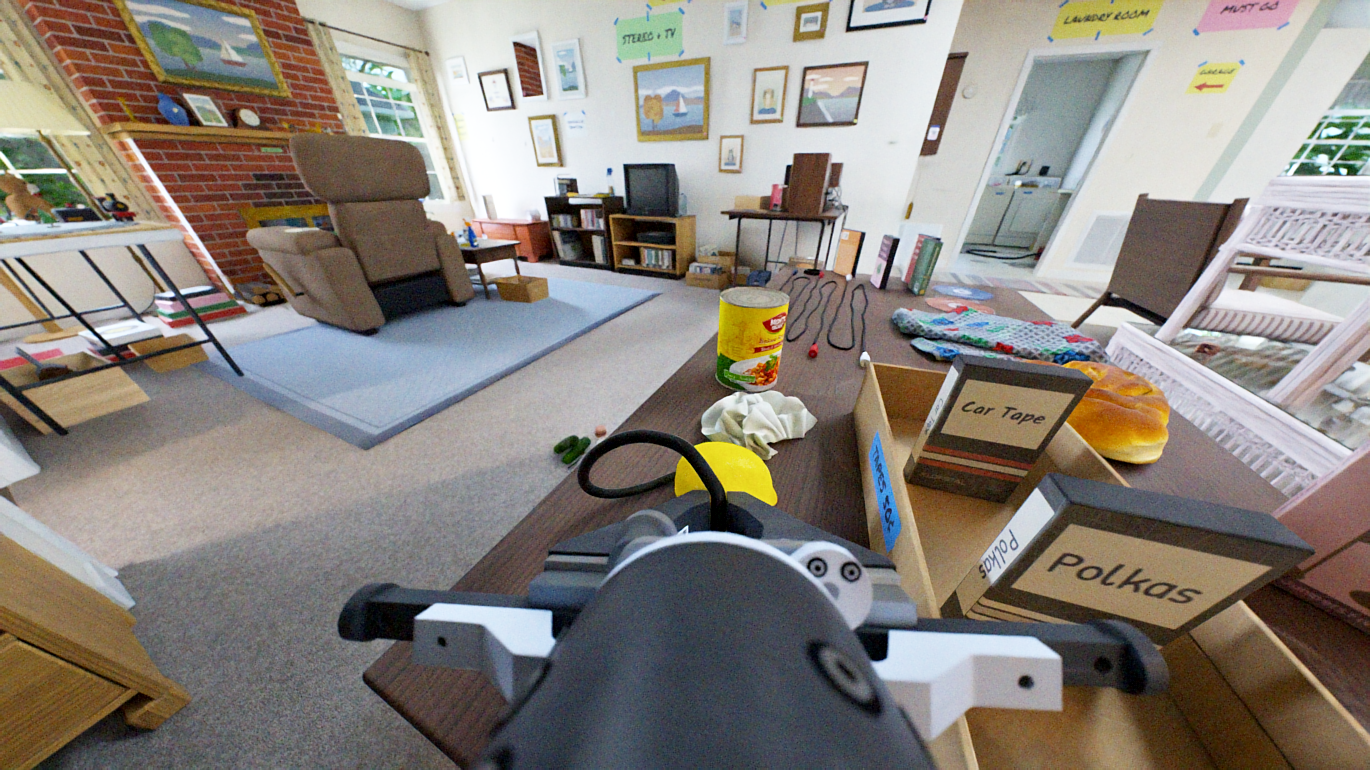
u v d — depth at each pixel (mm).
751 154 3237
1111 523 121
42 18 2040
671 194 3268
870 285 821
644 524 85
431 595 85
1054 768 139
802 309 660
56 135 2236
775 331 364
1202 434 339
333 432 1429
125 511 1082
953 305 689
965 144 3773
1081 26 3074
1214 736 141
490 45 3710
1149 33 2940
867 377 329
